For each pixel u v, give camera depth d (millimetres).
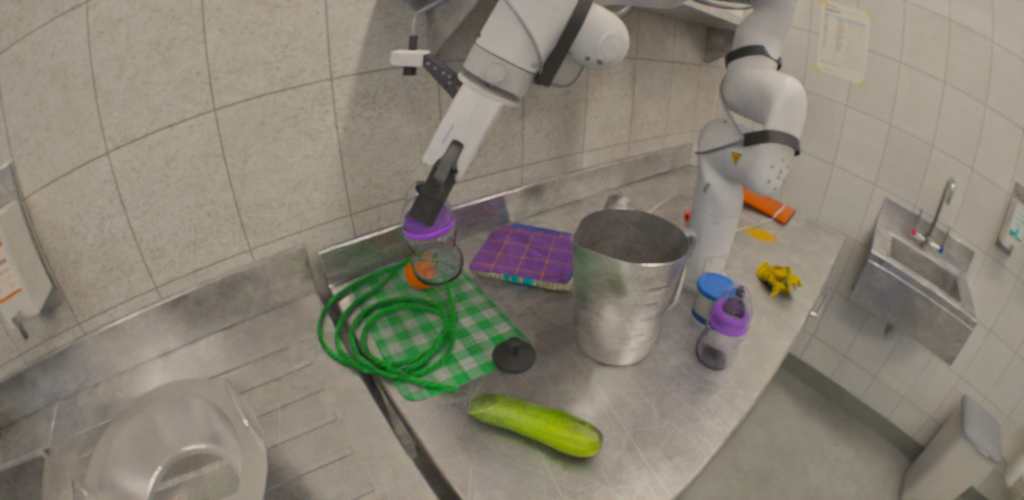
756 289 703
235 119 493
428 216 451
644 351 549
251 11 425
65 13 206
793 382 1522
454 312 645
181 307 531
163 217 472
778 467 1171
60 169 307
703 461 412
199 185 497
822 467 1115
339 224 694
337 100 587
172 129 429
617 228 586
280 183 589
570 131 939
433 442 453
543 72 379
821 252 829
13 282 235
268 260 613
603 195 1064
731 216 616
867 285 877
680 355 568
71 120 295
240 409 338
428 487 400
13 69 168
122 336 461
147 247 468
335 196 665
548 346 595
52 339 361
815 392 1448
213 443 400
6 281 223
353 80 587
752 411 1423
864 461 1069
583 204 1012
